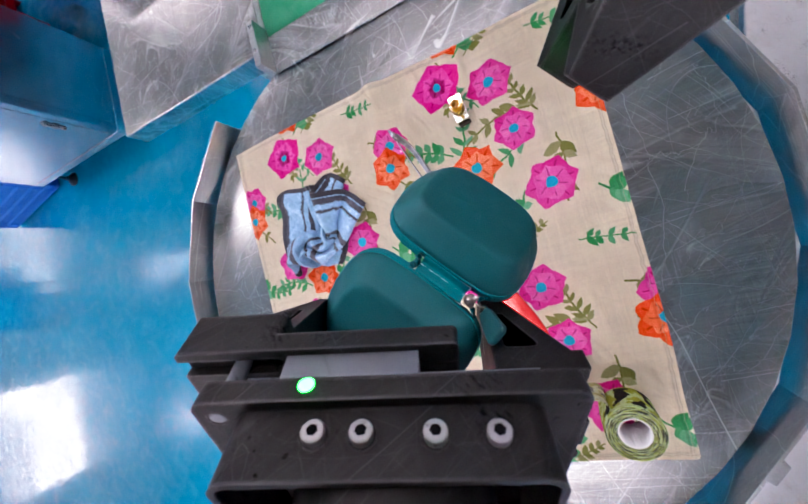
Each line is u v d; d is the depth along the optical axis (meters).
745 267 0.356
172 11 0.663
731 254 0.360
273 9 0.567
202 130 1.733
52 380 2.362
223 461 0.085
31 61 1.476
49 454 2.408
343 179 0.530
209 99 0.673
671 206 0.378
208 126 1.716
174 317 1.857
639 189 0.389
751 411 0.357
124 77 0.726
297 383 0.096
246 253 0.620
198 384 0.117
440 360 0.107
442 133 0.474
